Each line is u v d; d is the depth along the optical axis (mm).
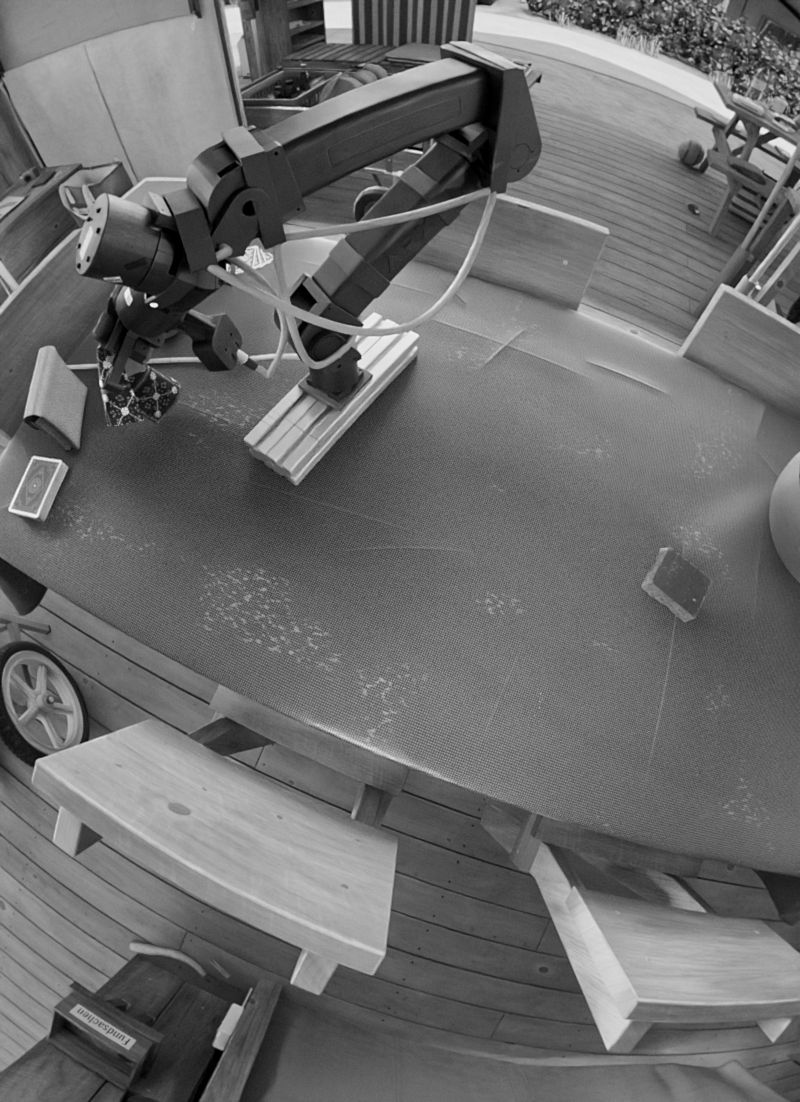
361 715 461
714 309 594
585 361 617
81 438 565
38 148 1417
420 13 1947
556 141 2239
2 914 925
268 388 589
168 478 545
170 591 499
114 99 1161
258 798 487
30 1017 800
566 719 463
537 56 3099
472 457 560
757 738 452
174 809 391
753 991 285
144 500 535
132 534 521
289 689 467
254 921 314
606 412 589
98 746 426
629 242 1868
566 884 566
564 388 599
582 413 587
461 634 491
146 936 961
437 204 323
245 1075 567
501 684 475
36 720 1143
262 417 574
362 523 530
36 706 955
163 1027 707
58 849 1023
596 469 559
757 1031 802
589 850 682
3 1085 287
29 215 1354
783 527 470
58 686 1106
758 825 416
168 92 1139
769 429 595
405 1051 828
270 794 509
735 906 988
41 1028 789
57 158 1497
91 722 1151
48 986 862
